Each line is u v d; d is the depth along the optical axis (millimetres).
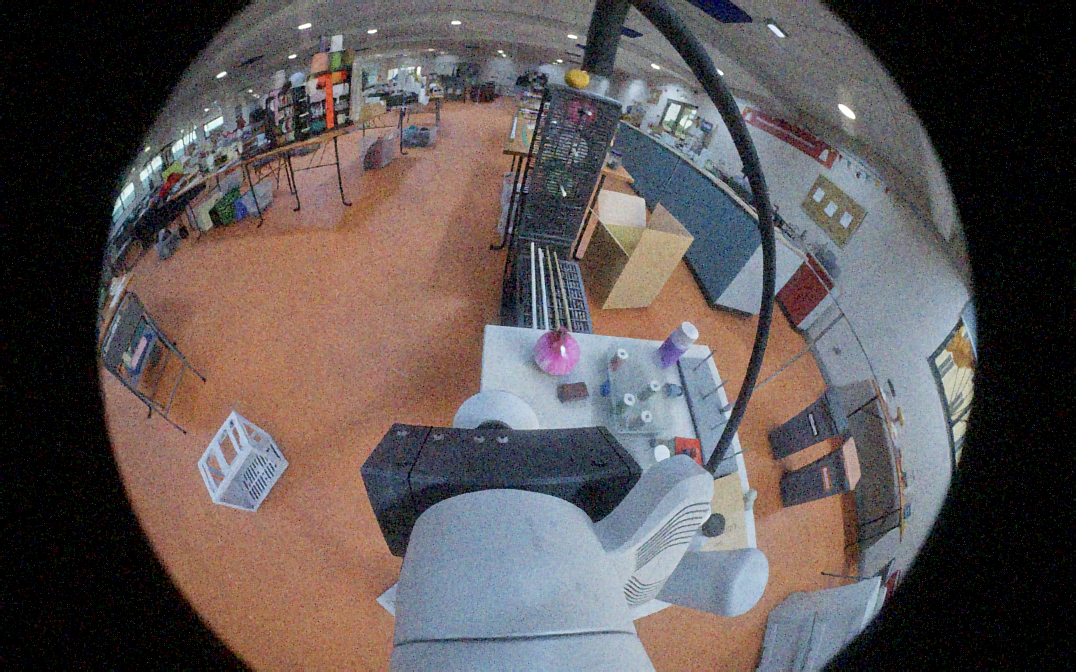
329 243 1535
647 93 5930
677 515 66
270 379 892
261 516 512
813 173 1834
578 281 874
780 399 1578
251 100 5257
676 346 490
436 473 92
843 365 1713
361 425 945
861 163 931
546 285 829
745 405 90
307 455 779
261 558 385
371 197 1993
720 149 3695
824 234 1927
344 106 1194
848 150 1062
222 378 754
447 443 117
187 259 1003
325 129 1289
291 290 1225
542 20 2643
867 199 1059
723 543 298
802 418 1069
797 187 2212
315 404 921
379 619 461
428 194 2141
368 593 524
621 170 1285
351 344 1149
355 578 546
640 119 3298
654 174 2764
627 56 4197
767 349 1923
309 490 696
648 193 2936
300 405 890
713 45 1312
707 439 453
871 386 1237
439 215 1945
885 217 851
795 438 1090
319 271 1365
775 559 761
